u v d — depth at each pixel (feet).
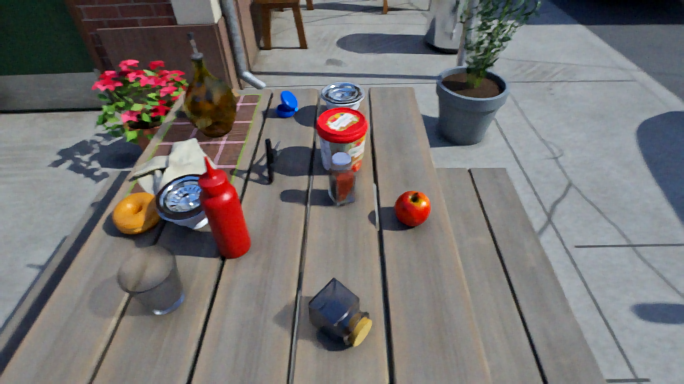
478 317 3.020
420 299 1.986
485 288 3.212
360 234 2.324
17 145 7.462
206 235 2.349
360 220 2.408
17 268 5.224
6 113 8.411
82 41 7.270
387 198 2.548
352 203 2.522
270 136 3.117
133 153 7.140
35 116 8.276
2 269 5.218
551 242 5.320
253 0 9.914
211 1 6.789
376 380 1.693
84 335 1.881
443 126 7.021
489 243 3.565
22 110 8.353
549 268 3.340
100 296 2.045
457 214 3.849
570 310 3.038
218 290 2.058
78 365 1.770
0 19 6.957
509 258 3.432
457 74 7.035
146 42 7.241
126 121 5.846
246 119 3.308
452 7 9.173
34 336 1.882
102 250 2.281
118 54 7.405
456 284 2.046
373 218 2.418
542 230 5.486
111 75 5.935
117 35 7.141
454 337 1.829
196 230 2.382
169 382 1.706
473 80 6.809
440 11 9.397
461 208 3.910
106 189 4.275
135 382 1.709
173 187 2.319
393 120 3.245
